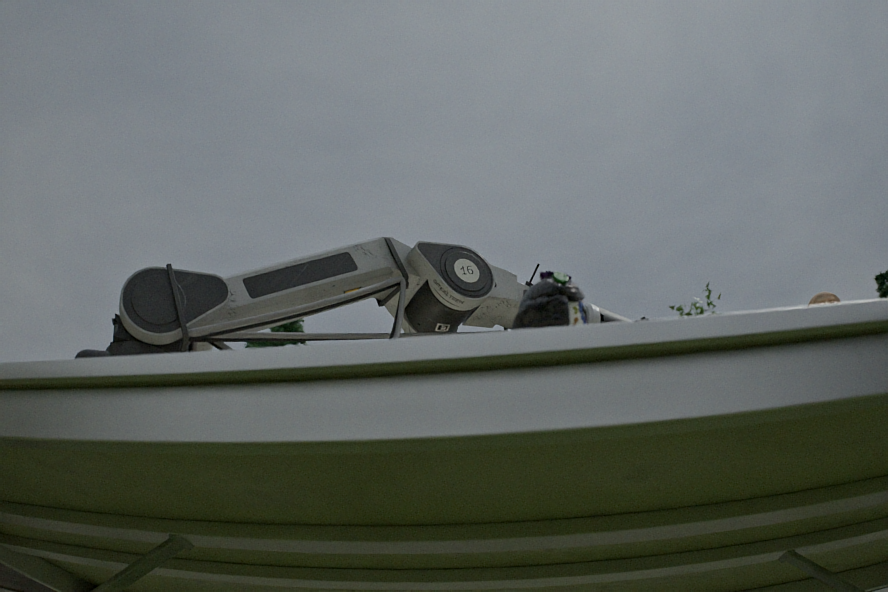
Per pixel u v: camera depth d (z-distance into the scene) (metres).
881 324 0.254
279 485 0.401
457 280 0.652
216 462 0.377
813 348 0.261
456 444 0.272
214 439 0.284
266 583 0.582
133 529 0.476
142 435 0.290
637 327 0.273
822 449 0.358
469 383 0.280
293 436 0.279
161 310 0.503
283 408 0.287
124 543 0.562
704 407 0.256
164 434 0.289
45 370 0.312
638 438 0.337
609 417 0.261
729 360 0.265
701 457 0.359
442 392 0.280
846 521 0.486
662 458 0.358
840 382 0.249
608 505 0.418
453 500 0.410
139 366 0.303
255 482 0.399
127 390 0.306
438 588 0.560
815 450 0.358
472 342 0.282
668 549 0.510
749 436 0.338
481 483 0.386
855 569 0.655
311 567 0.564
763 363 0.262
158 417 0.294
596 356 0.275
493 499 0.407
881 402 0.247
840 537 0.493
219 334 0.516
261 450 0.284
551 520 0.437
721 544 0.508
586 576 0.526
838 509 0.418
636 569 0.519
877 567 0.648
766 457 0.363
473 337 0.283
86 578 0.752
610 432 0.262
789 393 0.252
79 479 0.427
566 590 0.619
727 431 0.333
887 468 0.392
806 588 0.658
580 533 0.429
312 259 0.617
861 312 0.256
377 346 0.288
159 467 0.392
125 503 0.460
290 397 0.290
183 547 0.485
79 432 0.296
